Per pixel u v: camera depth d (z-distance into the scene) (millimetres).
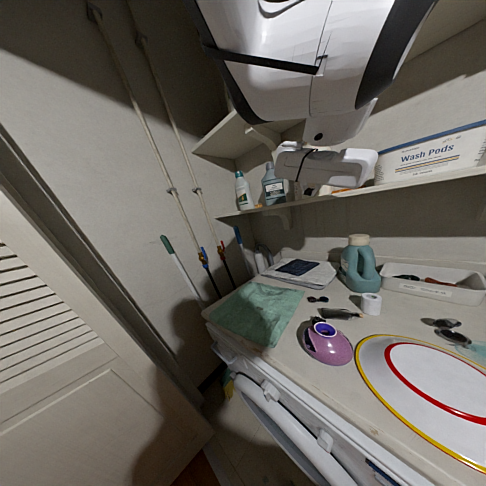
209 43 126
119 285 573
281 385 348
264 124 578
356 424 241
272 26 134
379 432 224
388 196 547
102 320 388
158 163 621
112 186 528
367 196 585
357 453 256
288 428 376
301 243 873
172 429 581
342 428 261
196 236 780
